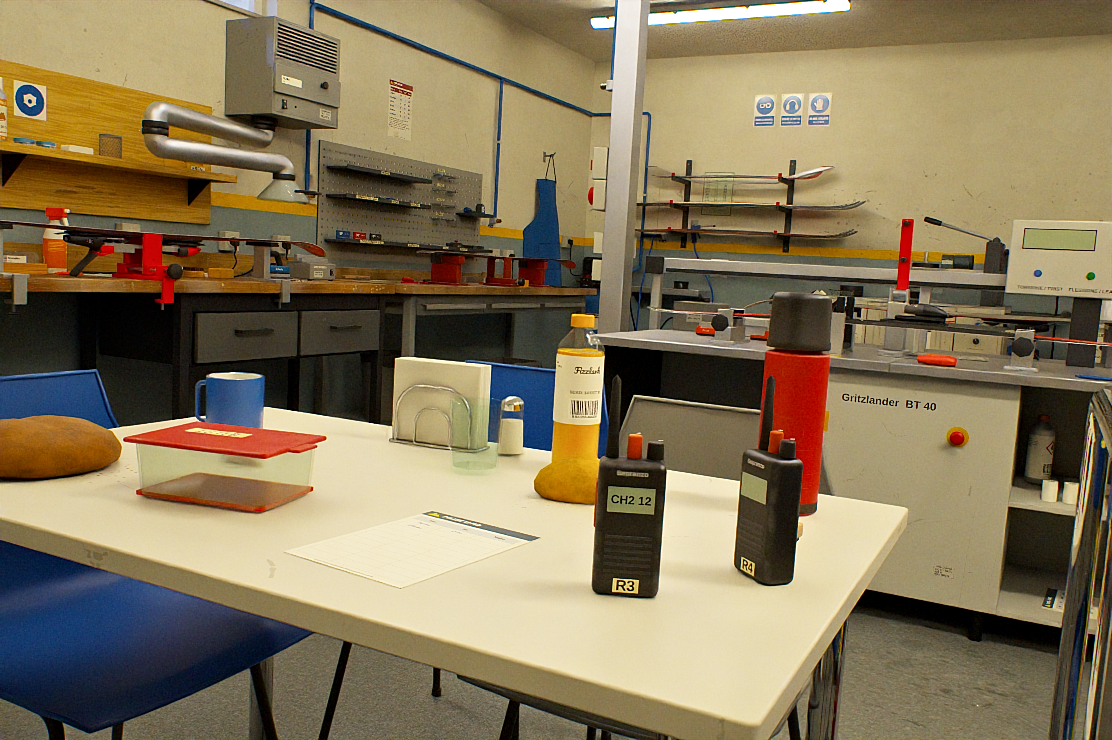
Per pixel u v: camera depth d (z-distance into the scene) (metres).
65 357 3.595
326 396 4.813
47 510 0.978
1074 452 3.102
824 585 0.880
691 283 7.026
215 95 4.094
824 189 6.533
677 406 1.656
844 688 2.413
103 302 3.587
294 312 3.806
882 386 2.830
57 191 3.481
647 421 1.668
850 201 6.459
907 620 2.933
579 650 0.697
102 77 3.612
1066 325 5.911
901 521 1.155
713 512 1.129
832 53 6.444
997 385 2.685
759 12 5.402
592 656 0.687
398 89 5.189
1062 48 5.814
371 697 2.214
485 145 6.017
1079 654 0.876
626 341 3.161
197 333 3.389
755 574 0.877
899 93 6.265
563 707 1.262
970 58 6.054
